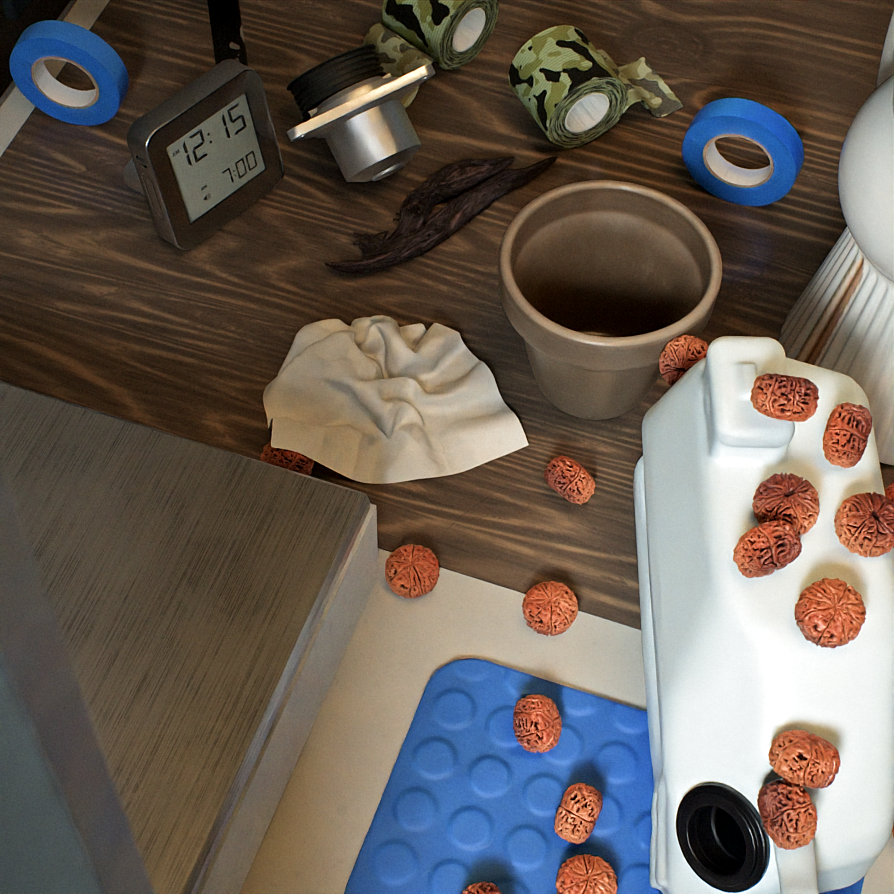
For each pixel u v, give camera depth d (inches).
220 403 36.98
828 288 35.34
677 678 28.77
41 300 38.48
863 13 44.60
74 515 30.86
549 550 35.08
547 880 30.98
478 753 32.36
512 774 32.14
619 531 35.38
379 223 40.04
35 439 31.78
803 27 44.24
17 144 41.19
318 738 32.63
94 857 11.70
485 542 35.15
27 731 8.39
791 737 26.70
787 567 28.00
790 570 27.97
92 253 39.30
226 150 38.79
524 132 41.84
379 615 34.18
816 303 36.04
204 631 29.59
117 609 29.79
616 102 40.94
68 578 30.12
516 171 40.43
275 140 39.68
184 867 27.18
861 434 28.40
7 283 38.73
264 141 39.41
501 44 43.60
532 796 31.90
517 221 34.97
